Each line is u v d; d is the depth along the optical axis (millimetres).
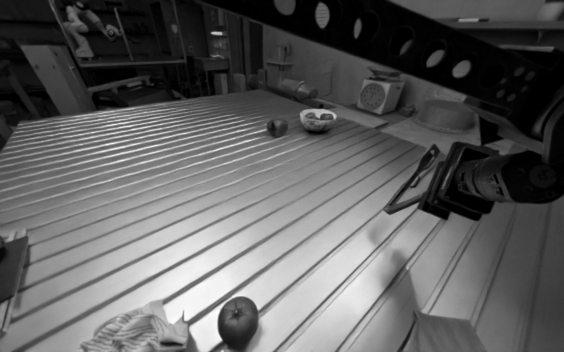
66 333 288
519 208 541
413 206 531
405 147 818
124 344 247
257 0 121
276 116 1075
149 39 4971
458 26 1112
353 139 866
